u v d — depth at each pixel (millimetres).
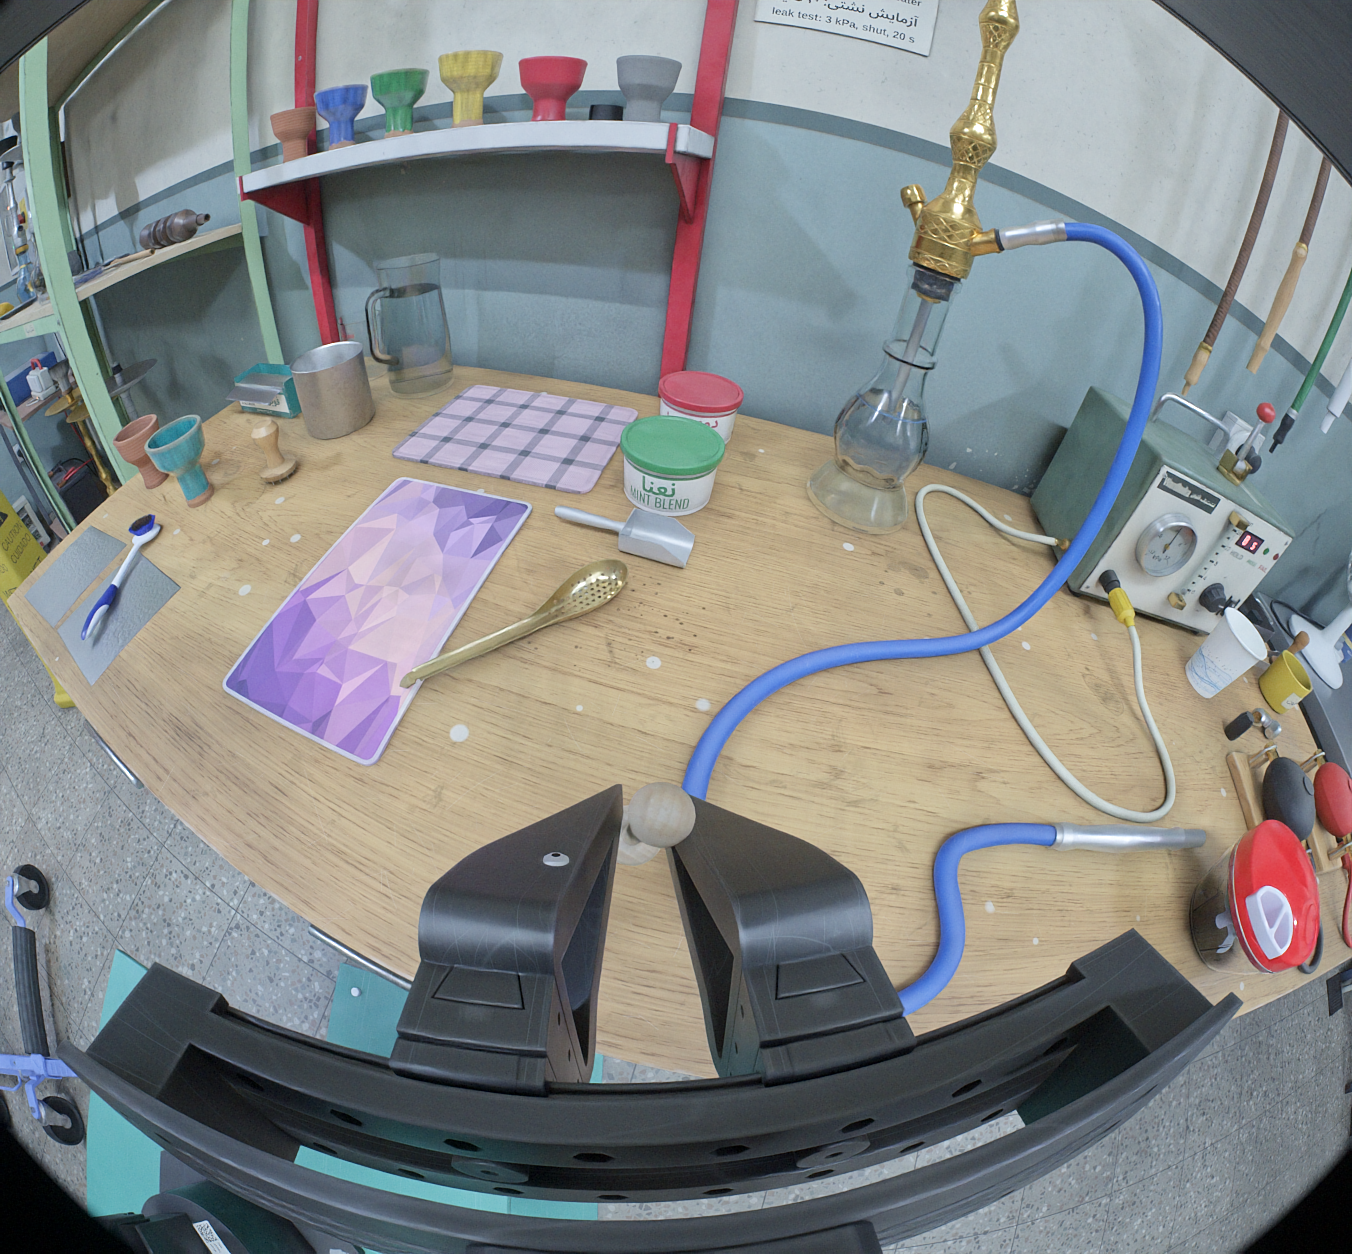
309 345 778
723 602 430
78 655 256
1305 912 126
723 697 362
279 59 392
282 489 467
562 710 337
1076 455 512
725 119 455
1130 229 391
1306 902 129
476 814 273
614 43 403
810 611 435
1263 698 400
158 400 990
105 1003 139
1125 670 420
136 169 496
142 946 486
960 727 359
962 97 367
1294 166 208
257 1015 510
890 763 333
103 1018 127
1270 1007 456
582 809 103
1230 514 354
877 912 253
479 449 550
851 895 60
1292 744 342
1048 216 425
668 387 590
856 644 392
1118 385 524
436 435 564
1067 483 526
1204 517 370
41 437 1066
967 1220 329
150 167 499
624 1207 408
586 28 391
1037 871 269
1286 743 344
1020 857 278
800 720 354
